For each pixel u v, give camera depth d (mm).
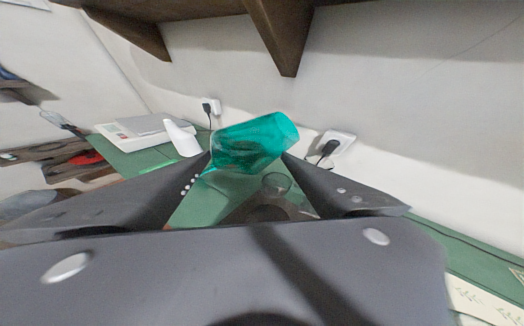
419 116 257
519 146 216
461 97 214
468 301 234
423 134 271
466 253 314
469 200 306
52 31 672
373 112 293
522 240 303
